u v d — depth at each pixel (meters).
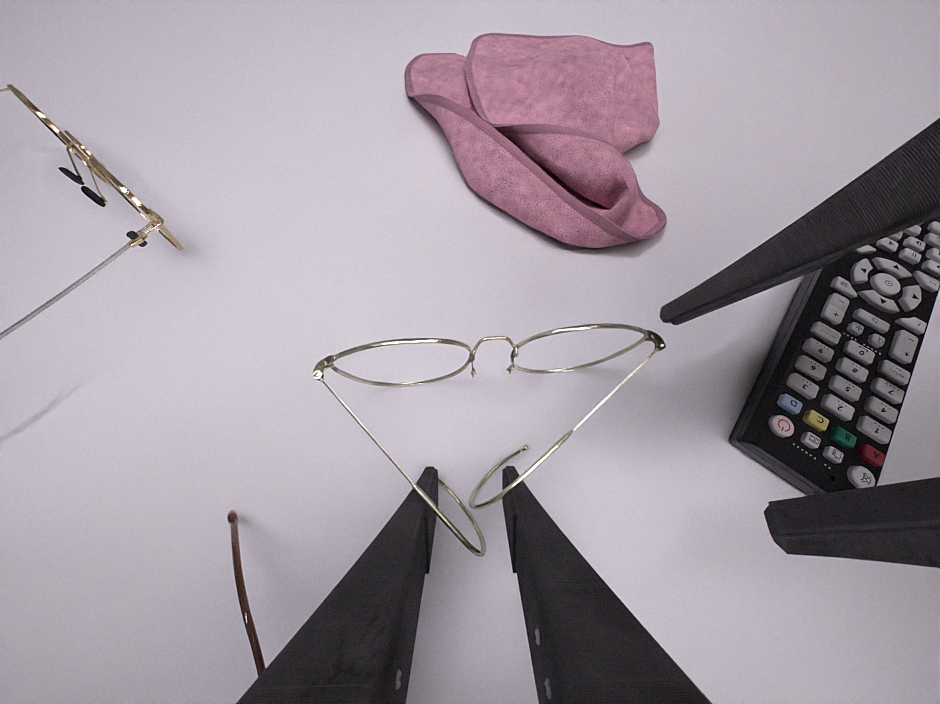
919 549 0.060
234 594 0.122
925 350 0.177
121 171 0.199
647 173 0.220
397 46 0.263
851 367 0.150
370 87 0.241
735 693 0.118
